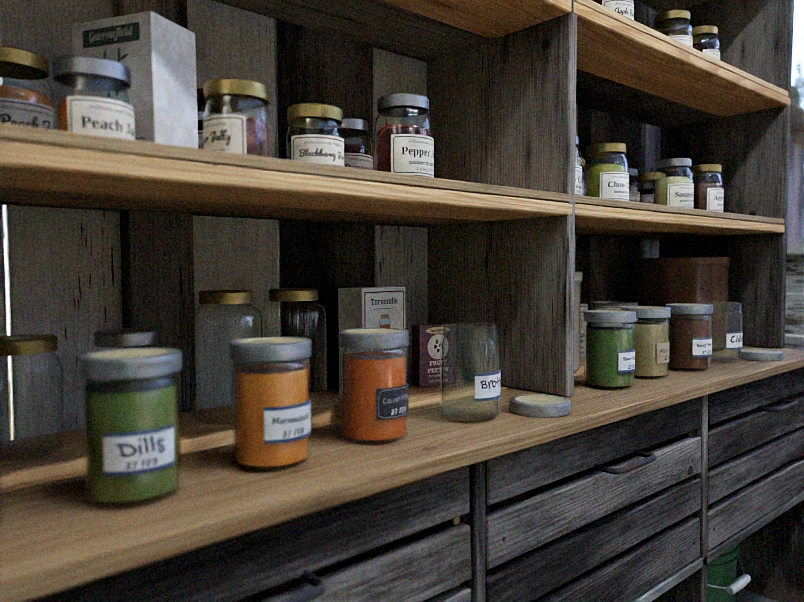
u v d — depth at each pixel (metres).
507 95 1.076
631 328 1.096
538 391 1.049
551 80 1.012
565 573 0.895
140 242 0.880
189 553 0.538
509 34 1.069
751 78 1.428
